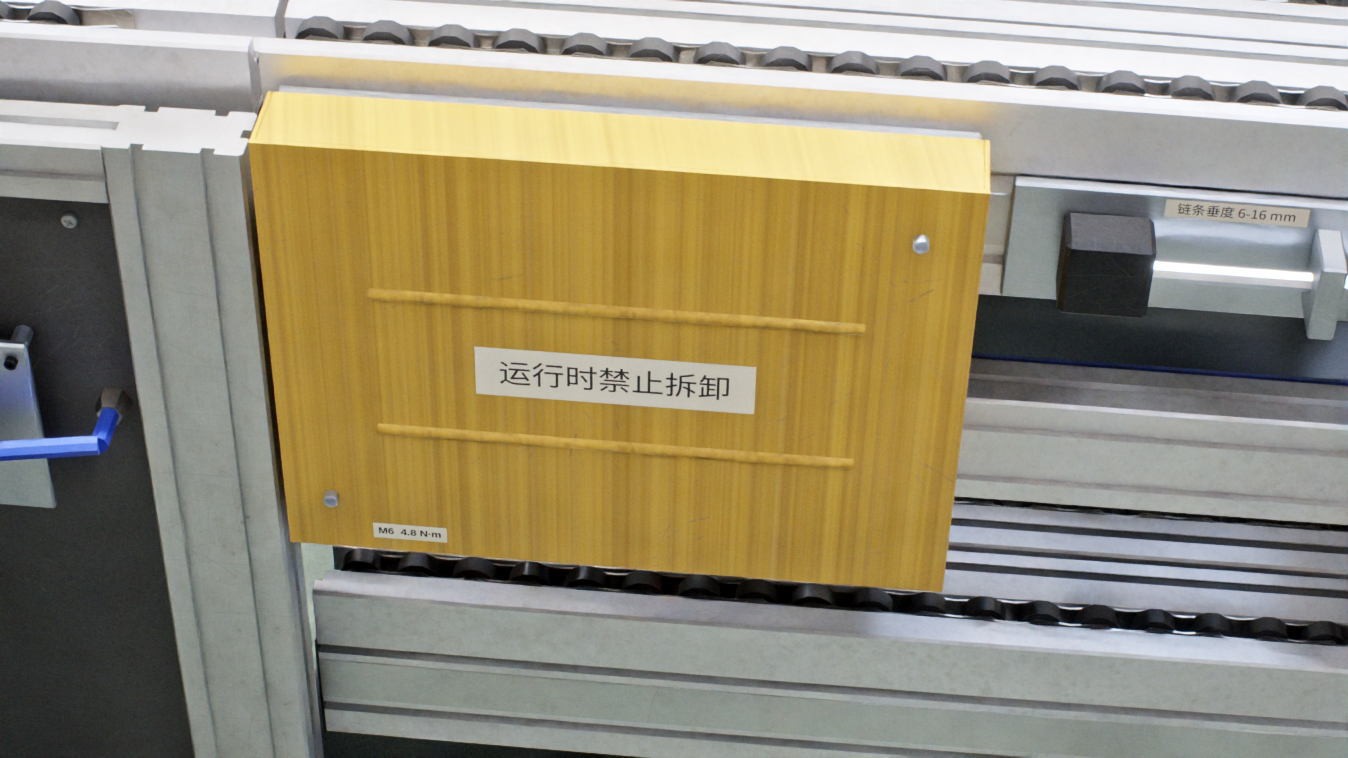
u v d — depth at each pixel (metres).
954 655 1.676
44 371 1.537
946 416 1.468
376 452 1.522
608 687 1.721
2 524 1.624
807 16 1.487
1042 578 1.741
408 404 1.496
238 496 1.565
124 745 1.752
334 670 1.734
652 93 1.414
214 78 1.431
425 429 1.506
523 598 1.690
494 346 1.462
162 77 1.434
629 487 1.523
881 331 1.432
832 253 1.400
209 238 1.438
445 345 1.465
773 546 1.545
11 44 1.427
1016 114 1.403
